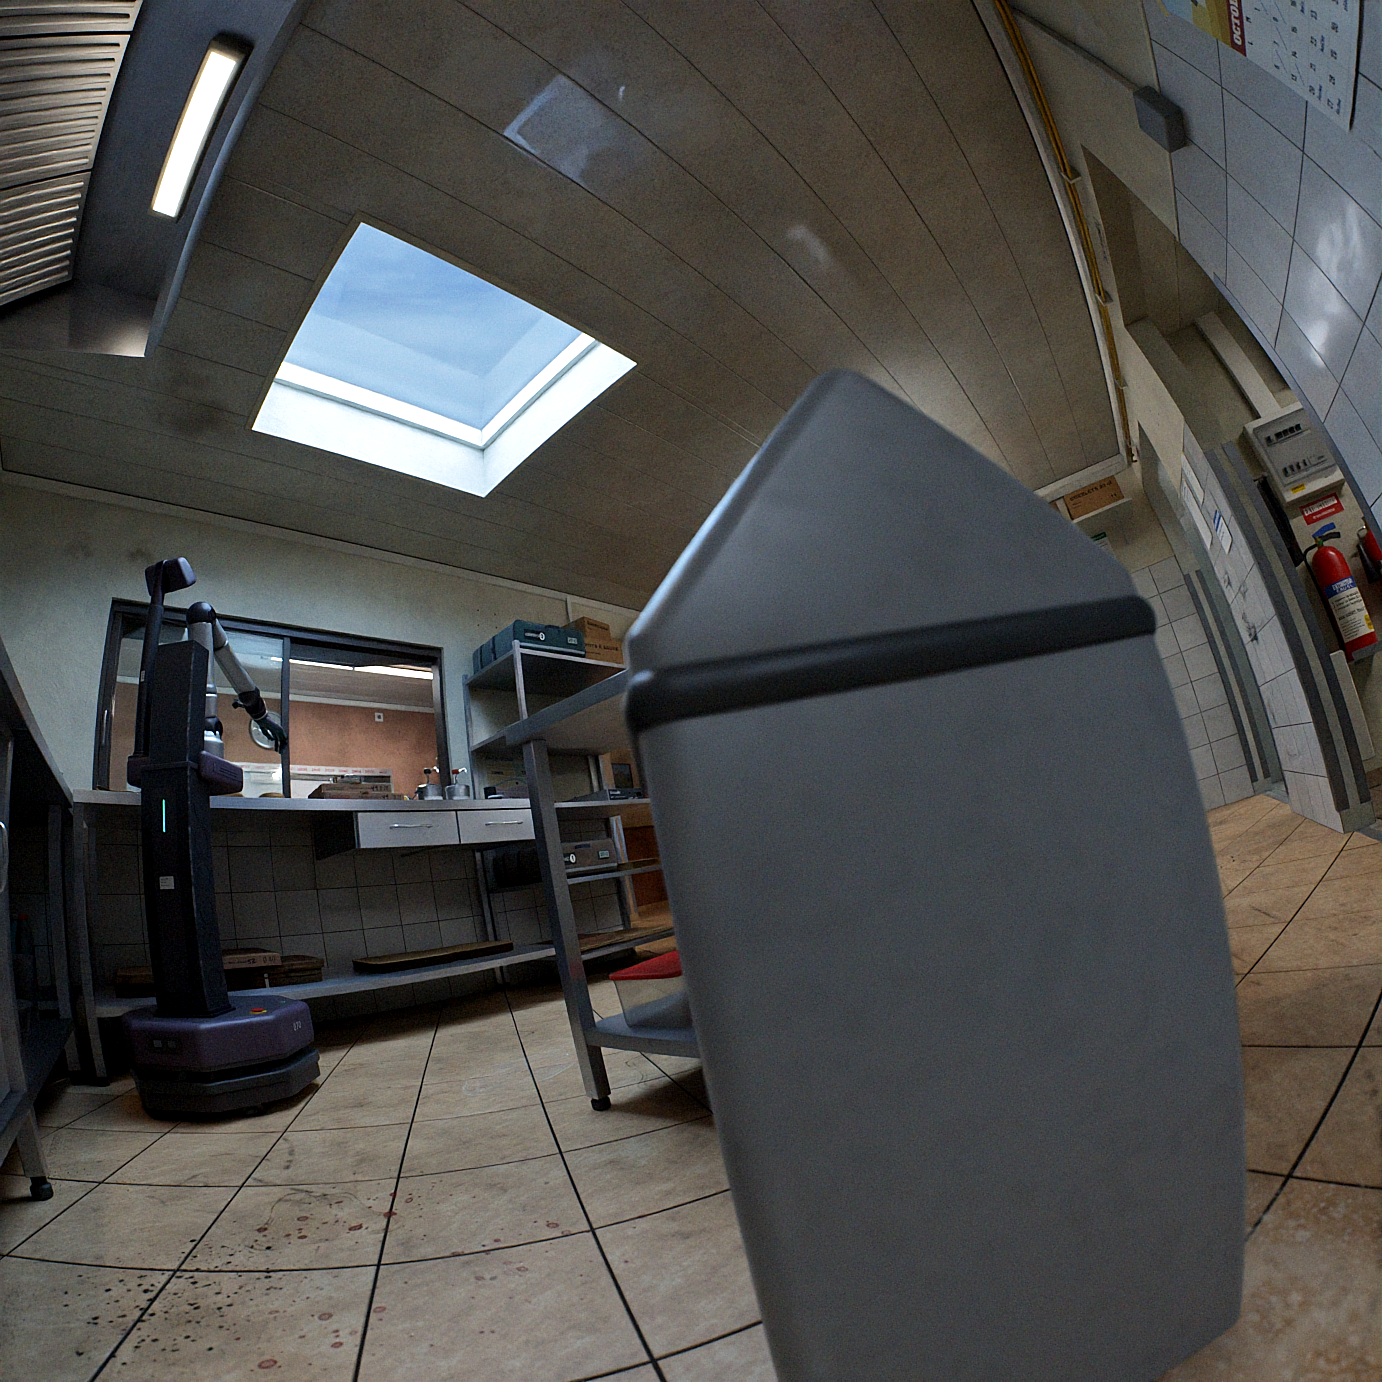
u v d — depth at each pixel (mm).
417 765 5571
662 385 2426
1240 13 321
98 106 633
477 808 2373
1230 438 2112
